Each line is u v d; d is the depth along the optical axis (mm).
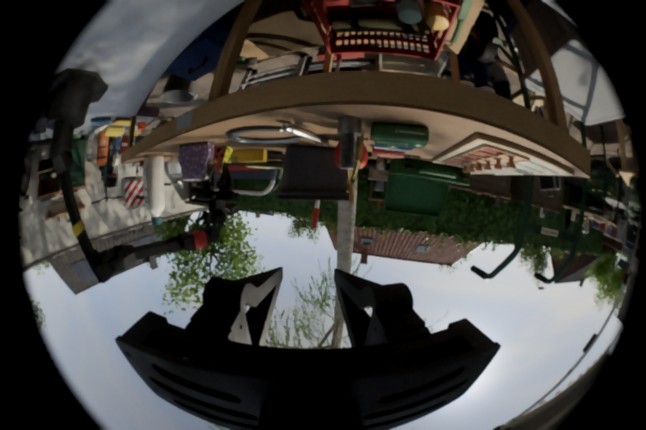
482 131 143
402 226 3062
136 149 319
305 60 853
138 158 389
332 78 156
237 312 62
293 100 173
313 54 862
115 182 995
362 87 151
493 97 111
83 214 988
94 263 139
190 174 350
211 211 442
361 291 87
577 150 67
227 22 331
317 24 331
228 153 464
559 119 83
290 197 442
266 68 1005
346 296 119
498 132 127
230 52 202
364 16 348
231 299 64
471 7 157
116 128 432
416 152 375
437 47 353
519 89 546
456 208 2716
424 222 2926
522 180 1686
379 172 2333
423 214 749
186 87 740
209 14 90
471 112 125
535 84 176
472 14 186
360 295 88
